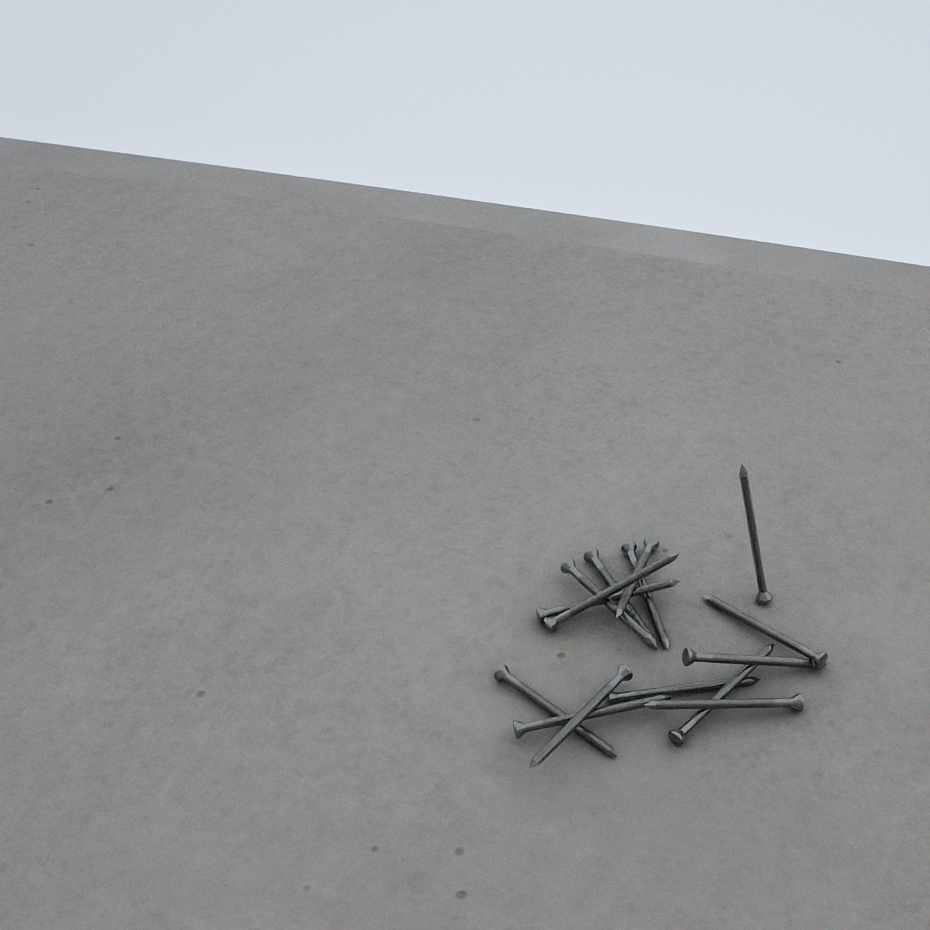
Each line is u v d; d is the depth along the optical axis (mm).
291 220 548
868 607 361
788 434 425
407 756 322
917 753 321
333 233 538
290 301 496
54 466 417
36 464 418
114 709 335
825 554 379
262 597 367
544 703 331
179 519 395
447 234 536
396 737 327
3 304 498
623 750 323
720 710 333
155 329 481
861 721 329
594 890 292
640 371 455
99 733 329
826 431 426
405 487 405
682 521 391
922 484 404
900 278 1666
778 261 1704
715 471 410
